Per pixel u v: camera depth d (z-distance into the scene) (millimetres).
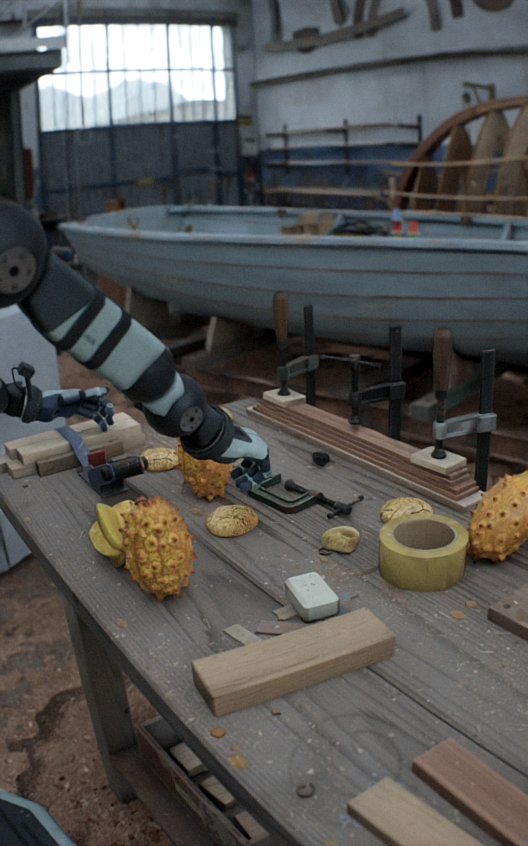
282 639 716
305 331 1379
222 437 841
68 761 1559
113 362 680
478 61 8510
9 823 1104
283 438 1311
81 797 1445
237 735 625
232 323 4115
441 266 2810
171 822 1190
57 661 1953
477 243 2645
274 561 918
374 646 703
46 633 2083
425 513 982
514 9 7724
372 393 1204
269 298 3482
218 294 3722
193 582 880
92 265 4681
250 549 950
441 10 8704
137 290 4541
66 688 1840
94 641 1278
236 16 12032
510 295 2754
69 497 1121
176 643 764
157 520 793
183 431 790
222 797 1208
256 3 11986
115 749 1372
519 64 7987
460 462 1039
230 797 1207
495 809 491
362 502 1059
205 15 11697
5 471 1221
